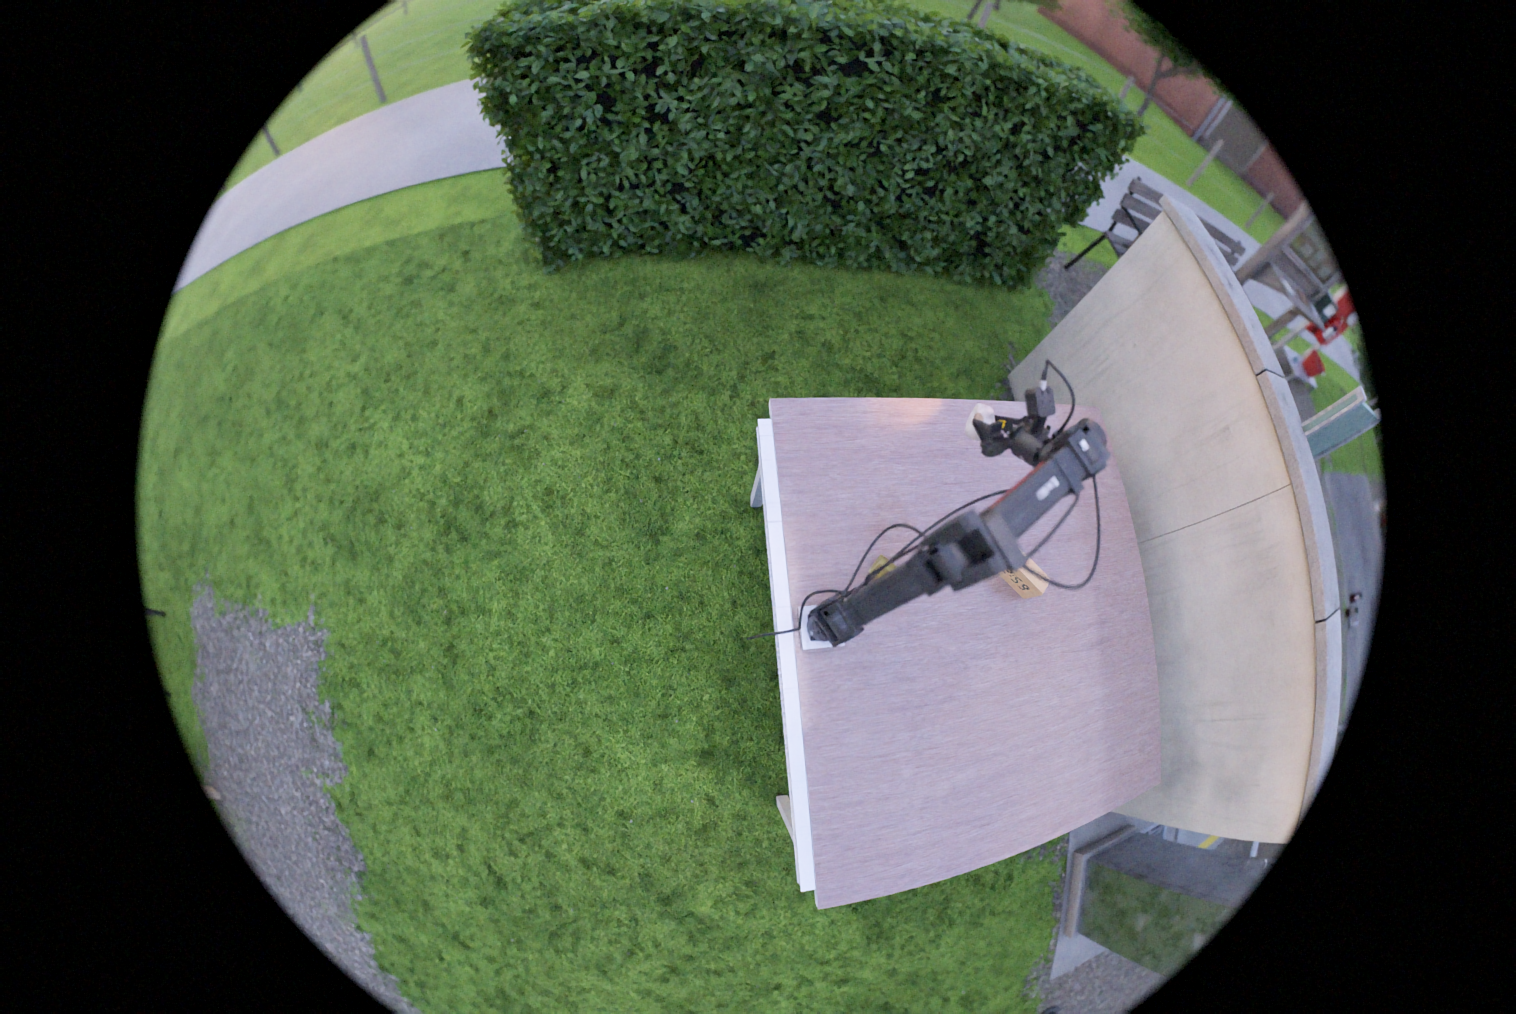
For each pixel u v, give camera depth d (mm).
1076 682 928
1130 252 1169
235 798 986
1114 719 907
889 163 1612
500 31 832
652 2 884
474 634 1474
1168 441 1149
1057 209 1664
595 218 1742
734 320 1962
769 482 998
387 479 1594
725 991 1155
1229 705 843
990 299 2193
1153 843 1216
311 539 1472
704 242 2029
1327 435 702
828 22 984
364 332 1783
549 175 1527
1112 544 1045
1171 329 1072
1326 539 607
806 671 888
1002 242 1912
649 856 1317
